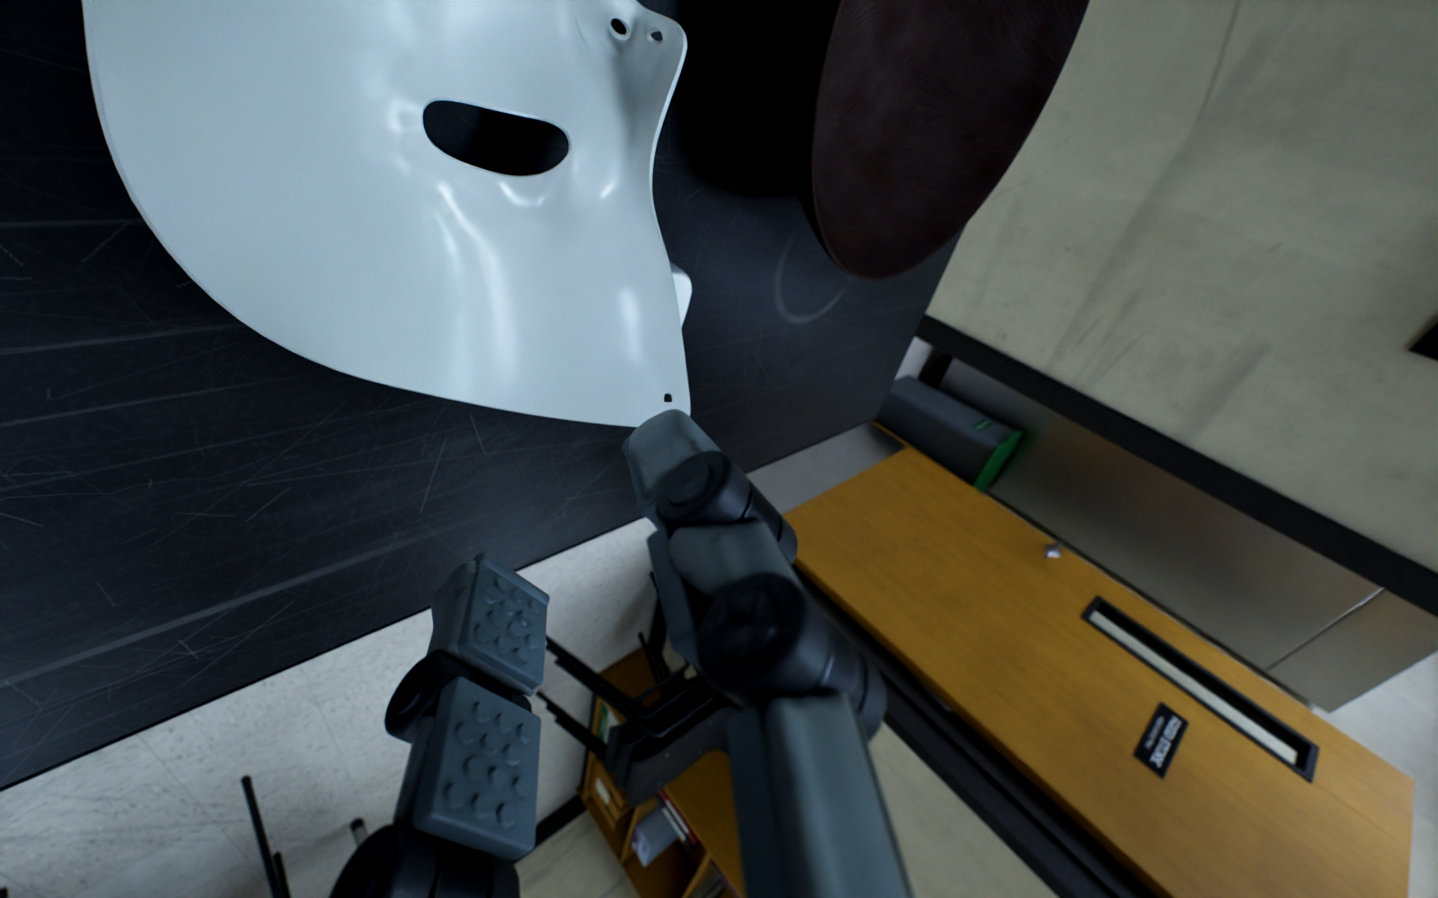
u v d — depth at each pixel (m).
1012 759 1.562
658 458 0.087
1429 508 0.767
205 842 1.572
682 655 0.061
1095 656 1.855
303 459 0.198
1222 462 0.917
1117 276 0.950
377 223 0.144
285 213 0.120
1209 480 0.927
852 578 1.948
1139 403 0.978
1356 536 0.819
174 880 1.581
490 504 0.268
